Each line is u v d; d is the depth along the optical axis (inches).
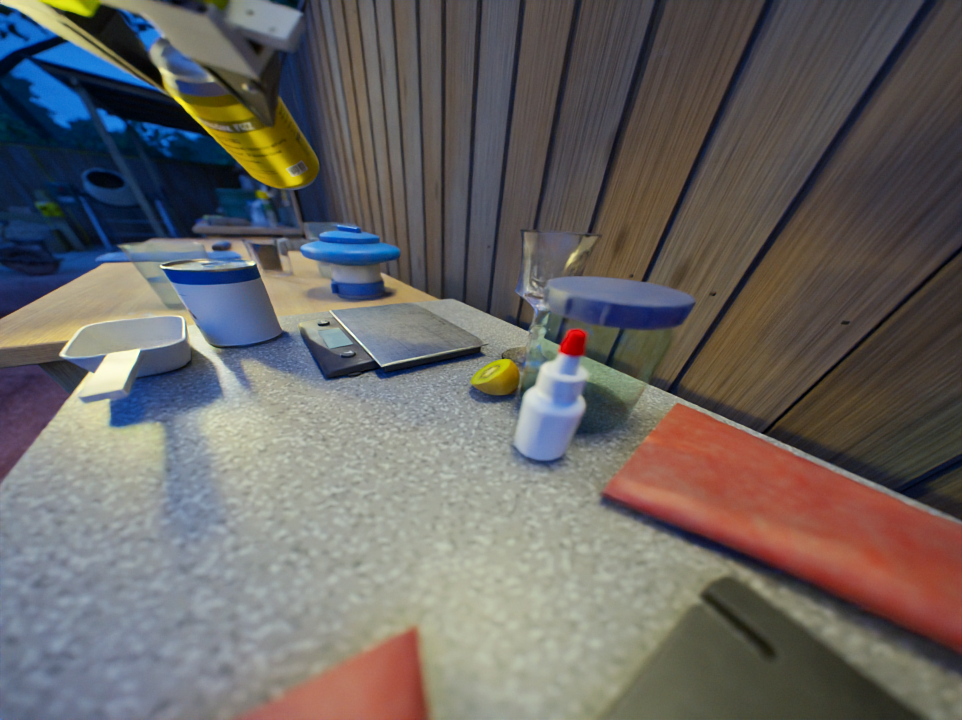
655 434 8.38
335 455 7.99
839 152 9.40
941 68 7.71
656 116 12.75
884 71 8.38
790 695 4.09
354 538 6.02
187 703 3.93
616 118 13.85
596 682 4.33
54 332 15.28
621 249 15.72
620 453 8.69
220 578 5.25
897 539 5.70
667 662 4.32
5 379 58.08
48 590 4.95
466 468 7.84
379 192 37.92
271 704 3.54
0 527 5.82
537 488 7.39
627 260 15.62
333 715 3.51
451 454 8.27
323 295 24.45
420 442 8.63
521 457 8.32
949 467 9.67
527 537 6.24
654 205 13.81
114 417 8.84
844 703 4.05
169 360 10.88
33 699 3.89
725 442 8.16
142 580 5.15
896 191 8.76
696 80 11.36
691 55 11.28
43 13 6.58
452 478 7.52
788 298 11.31
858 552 5.44
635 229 14.83
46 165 182.63
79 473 7.03
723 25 10.37
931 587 4.90
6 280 118.21
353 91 34.21
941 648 4.93
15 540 5.62
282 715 3.48
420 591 5.24
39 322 16.31
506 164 20.18
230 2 5.77
